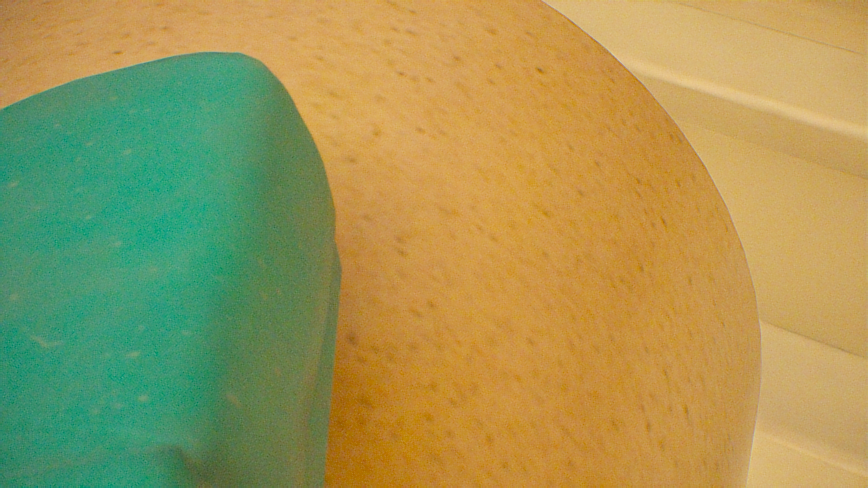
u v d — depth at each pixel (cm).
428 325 10.3
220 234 7.2
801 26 32.9
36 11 13.0
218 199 7.4
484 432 10.0
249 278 7.1
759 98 28.8
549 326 11.1
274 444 6.5
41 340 6.8
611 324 11.7
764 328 26.1
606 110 13.3
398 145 11.5
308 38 12.2
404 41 12.5
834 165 28.8
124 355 6.5
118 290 6.9
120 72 8.8
